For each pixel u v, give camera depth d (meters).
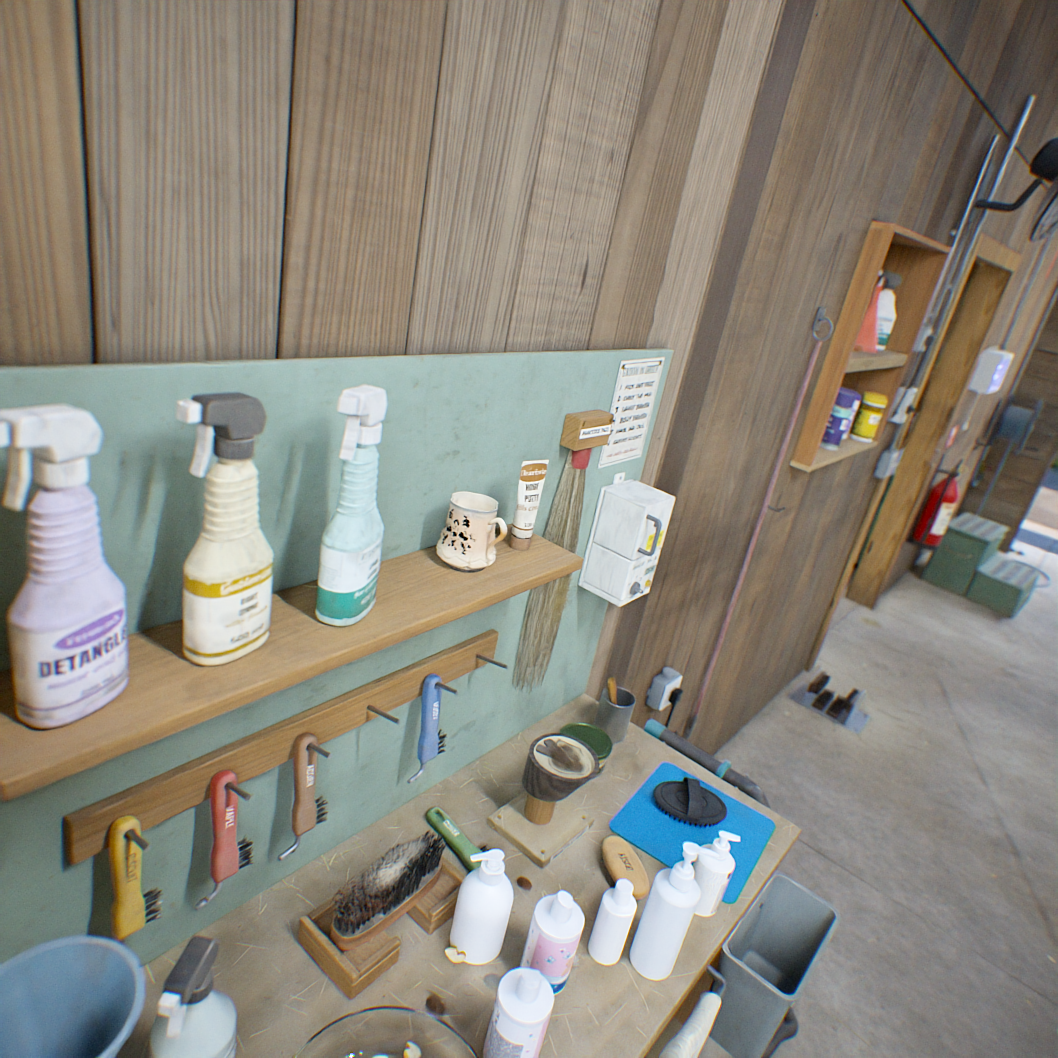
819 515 2.831
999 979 2.290
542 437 1.212
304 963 1.026
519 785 1.421
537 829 1.303
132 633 0.778
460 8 0.812
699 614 2.203
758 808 1.483
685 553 1.928
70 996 0.639
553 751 1.279
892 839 2.773
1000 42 2.290
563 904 1.005
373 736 1.175
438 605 0.946
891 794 3.016
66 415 0.564
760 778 2.958
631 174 1.153
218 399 0.657
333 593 0.838
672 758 1.578
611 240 1.182
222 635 0.739
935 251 2.586
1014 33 2.360
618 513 1.404
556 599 1.383
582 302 1.183
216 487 0.694
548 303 1.120
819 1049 1.978
